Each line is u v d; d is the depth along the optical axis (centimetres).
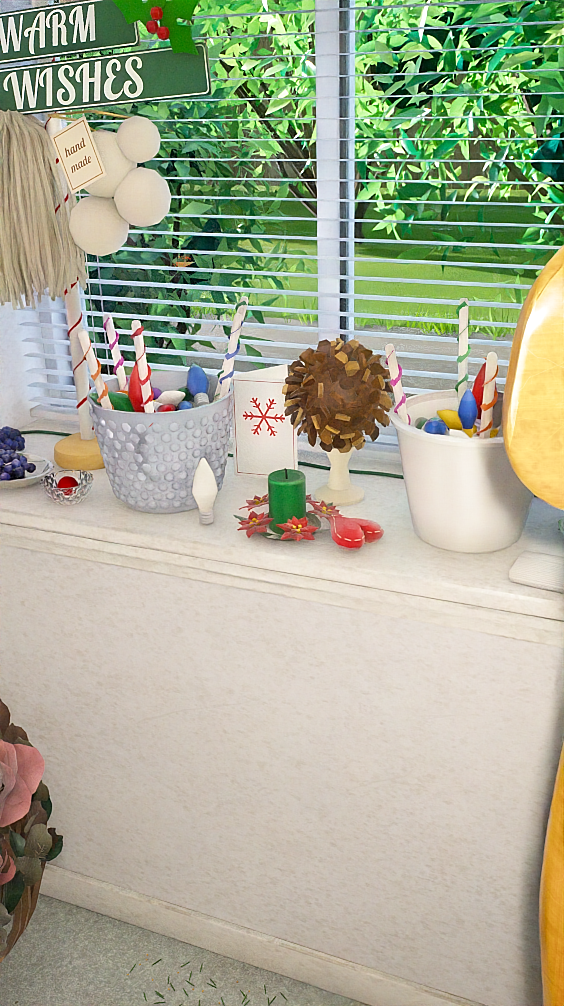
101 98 105.5
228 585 105.2
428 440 93.0
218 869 124.0
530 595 90.7
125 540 107.1
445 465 93.9
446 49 100.5
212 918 127.1
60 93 107.2
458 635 97.3
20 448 128.3
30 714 127.0
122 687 118.5
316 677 106.3
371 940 118.0
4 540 115.8
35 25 105.4
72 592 115.9
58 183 111.1
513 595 91.2
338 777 110.4
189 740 117.4
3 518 113.0
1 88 109.8
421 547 100.3
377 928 116.9
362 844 112.8
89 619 116.4
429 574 94.9
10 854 118.4
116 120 118.4
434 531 98.9
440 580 93.9
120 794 125.9
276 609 105.0
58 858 136.0
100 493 115.7
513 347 46.4
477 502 95.1
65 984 125.0
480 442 91.0
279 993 122.9
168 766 120.5
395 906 114.4
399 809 108.7
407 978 118.0
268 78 110.8
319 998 122.1
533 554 96.9
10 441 127.0
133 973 126.2
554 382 45.0
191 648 111.8
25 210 111.0
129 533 106.5
